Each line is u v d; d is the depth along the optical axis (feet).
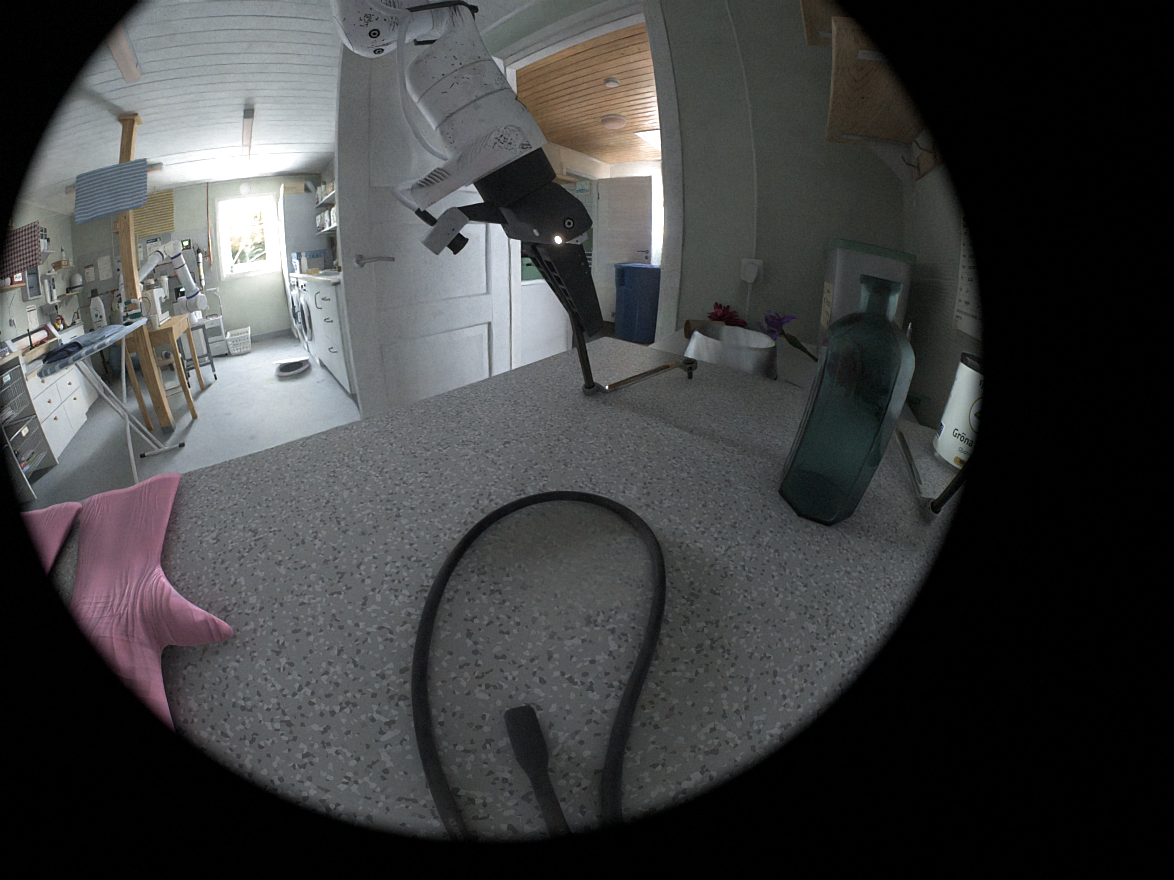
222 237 11.259
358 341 3.831
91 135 2.857
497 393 1.124
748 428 0.793
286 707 0.204
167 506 0.457
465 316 4.790
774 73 1.647
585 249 15.625
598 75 5.583
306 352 11.401
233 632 0.285
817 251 1.954
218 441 5.501
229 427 6.081
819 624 0.224
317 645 0.308
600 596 0.402
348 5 0.436
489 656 0.321
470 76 0.583
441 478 0.703
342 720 0.209
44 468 2.834
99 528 0.317
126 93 2.510
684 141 2.651
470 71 0.578
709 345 1.583
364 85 2.988
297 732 0.175
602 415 0.951
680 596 0.371
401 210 3.780
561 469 0.722
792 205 2.029
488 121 0.631
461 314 4.736
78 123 2.192
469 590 0.430
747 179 2.295
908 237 1.120
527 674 0.292
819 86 1.363
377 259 3.540
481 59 0.579
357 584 0.426
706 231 2.785
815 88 1.404
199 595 0.323
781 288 2.318
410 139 3.593
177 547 0.399
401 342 4.261
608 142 10.453
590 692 0.256
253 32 2.848
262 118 6.141
